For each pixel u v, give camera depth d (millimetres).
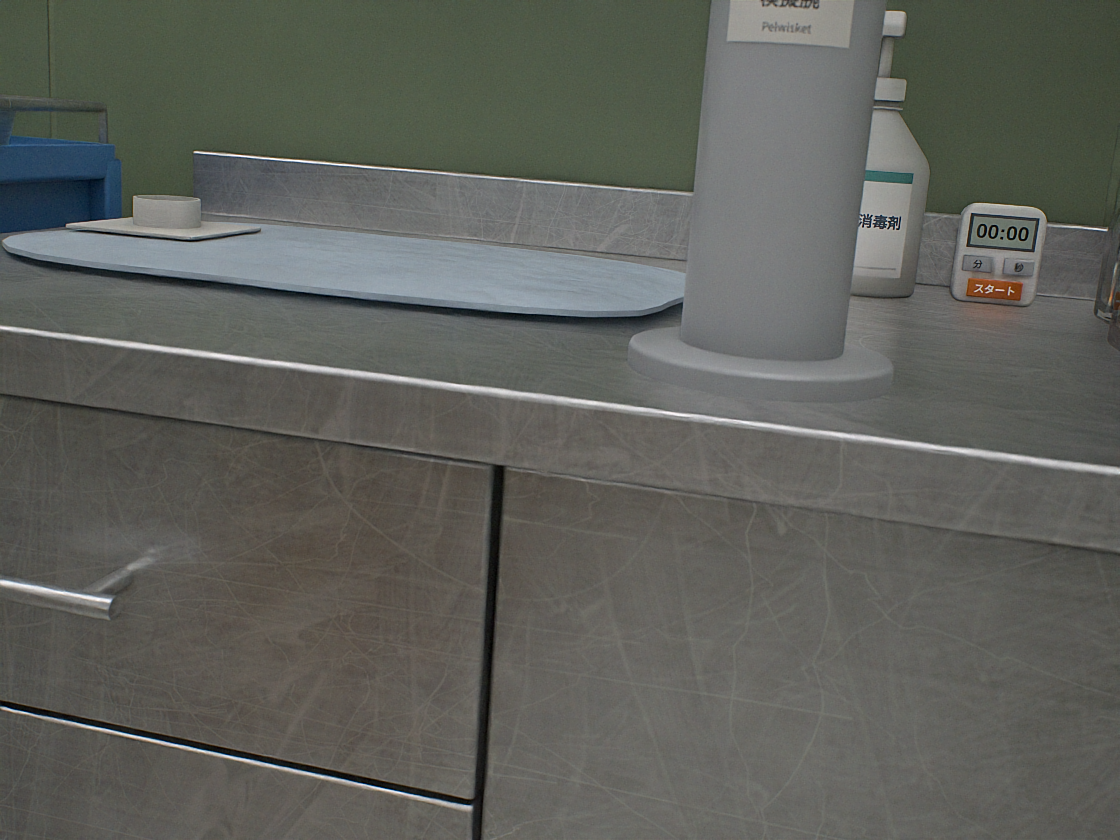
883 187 921
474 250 938
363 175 1161
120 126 1241
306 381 566
